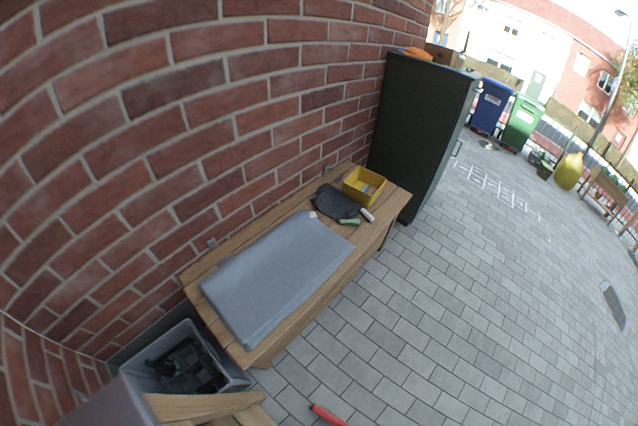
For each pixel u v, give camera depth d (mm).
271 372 810
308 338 931
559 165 2039
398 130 1080
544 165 2015
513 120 2203
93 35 168
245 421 489
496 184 1873
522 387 645
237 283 628
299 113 703
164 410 164
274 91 574
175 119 407
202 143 496
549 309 938
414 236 1371
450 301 1057
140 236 471
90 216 332
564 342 746
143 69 289
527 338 839
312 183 976
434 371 805
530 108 1894
